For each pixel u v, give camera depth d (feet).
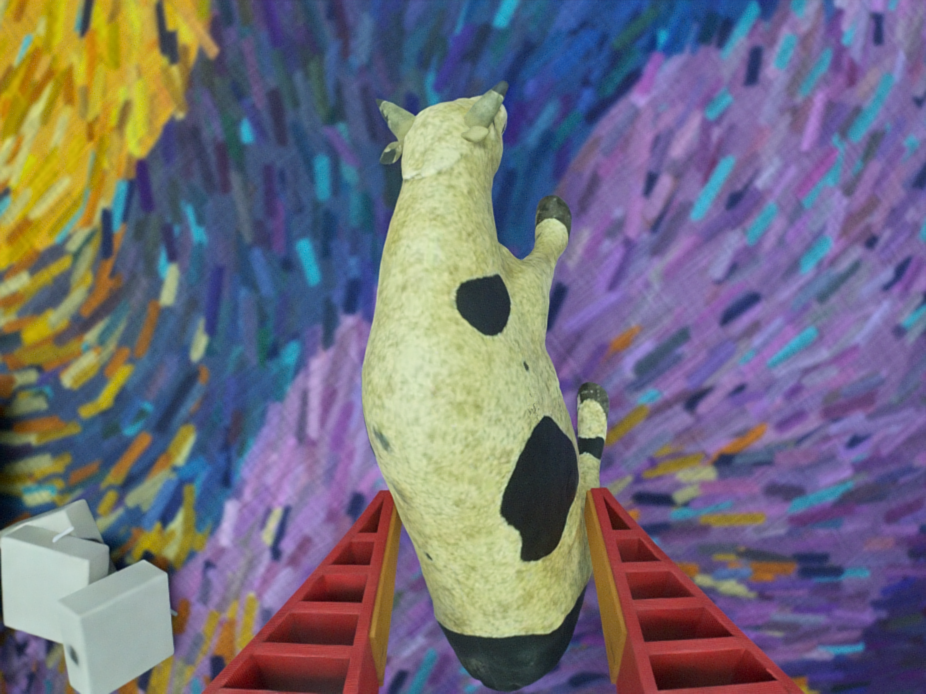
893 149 0.812
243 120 0.835
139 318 0.866
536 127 0.825
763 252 0.832
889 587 0.874
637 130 0.822
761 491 0.865
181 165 0.843
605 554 0.424
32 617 0.794
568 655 0.897
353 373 0.865
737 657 0.345
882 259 0.828
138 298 0.863
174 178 0.845
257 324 0.862
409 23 0.816
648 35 0.808
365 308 0.855
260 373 0.869
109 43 0.828
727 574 0.878
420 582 0.892
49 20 0.826
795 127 0.814
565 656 0.897
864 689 0.892
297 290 0.856
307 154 0.837
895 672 0.888
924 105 0.803
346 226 0.845
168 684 0.923
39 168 0.849
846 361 0.843
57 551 0.786
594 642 0.894
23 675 0.934
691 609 0.373
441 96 0.825
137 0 0.821
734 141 0.819
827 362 0.844
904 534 0.866
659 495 0.869
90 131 0.841
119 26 0.825
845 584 0.876
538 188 0.833
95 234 0.856
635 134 0.822
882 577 0.873
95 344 0.872
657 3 0.803
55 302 0.868
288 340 0.863
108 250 0.858
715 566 0.878
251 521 0.890
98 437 0.886
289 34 0.821
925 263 0.826
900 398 0.846
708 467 0.864
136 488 0.891
